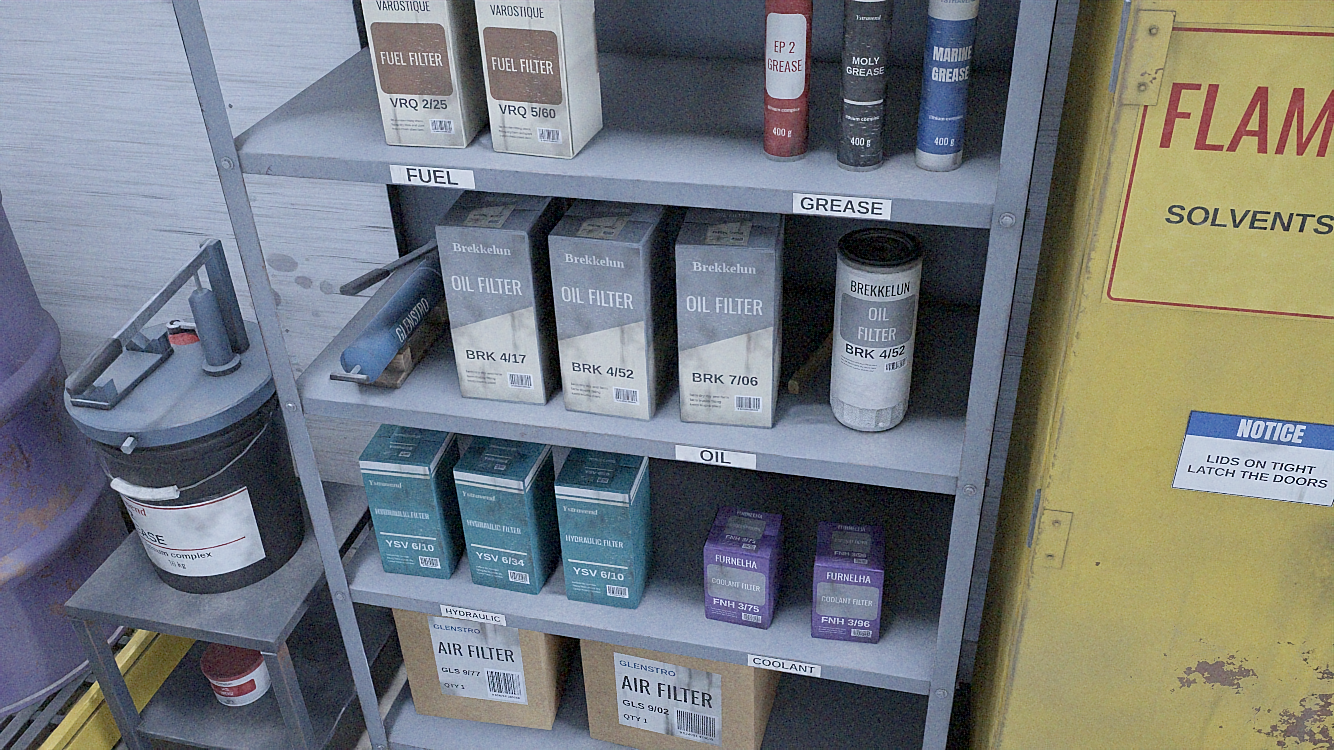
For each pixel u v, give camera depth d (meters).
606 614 1.806
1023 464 1.641
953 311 1.802
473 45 1.433
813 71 1.633
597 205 1.530
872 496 2.021
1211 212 1.146
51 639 2.132
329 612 2.368
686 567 1.888
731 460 1.537
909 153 1.377
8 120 2.143
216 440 1.793
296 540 2.038
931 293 1.826
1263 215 1.135
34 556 2.040
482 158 1.411
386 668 2.387
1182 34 1.063
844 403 1.531
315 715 2.145
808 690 2.147
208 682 2.222
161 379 1.838
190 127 2.052
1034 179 1.730
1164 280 1.196
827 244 1.823
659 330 1.567
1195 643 1.444
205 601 1.947
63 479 2.093
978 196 1.271
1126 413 1.292
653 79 1.629
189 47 1.390
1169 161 1.128
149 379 1.840
